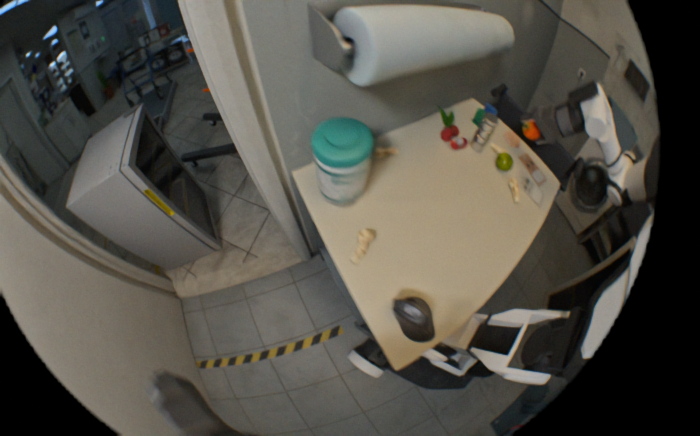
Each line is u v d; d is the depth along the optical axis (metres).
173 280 1.014
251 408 0.480
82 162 0.598
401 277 0.334
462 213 0.400
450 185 0.453
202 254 1.106
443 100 0.616
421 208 0.426
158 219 0.765
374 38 0.224
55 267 0.227
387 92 0.485
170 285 0.958
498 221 0.364
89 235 1.163
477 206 0.403
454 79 0.566
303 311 0.916
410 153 0.534
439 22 0.250
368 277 0.344
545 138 0.349
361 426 0.378
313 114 0.440
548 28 0.681
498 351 0.191
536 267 0.751
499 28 0.302
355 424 0.394
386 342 0.253
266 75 0.339
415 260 0.352
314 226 0.708
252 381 0.617
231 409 0.453
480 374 0.314
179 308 0.862
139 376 0.264
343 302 0.934
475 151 0.510
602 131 0.134
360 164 0.347
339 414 0.460
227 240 1.221
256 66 0.321
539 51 0.805
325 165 0.358
